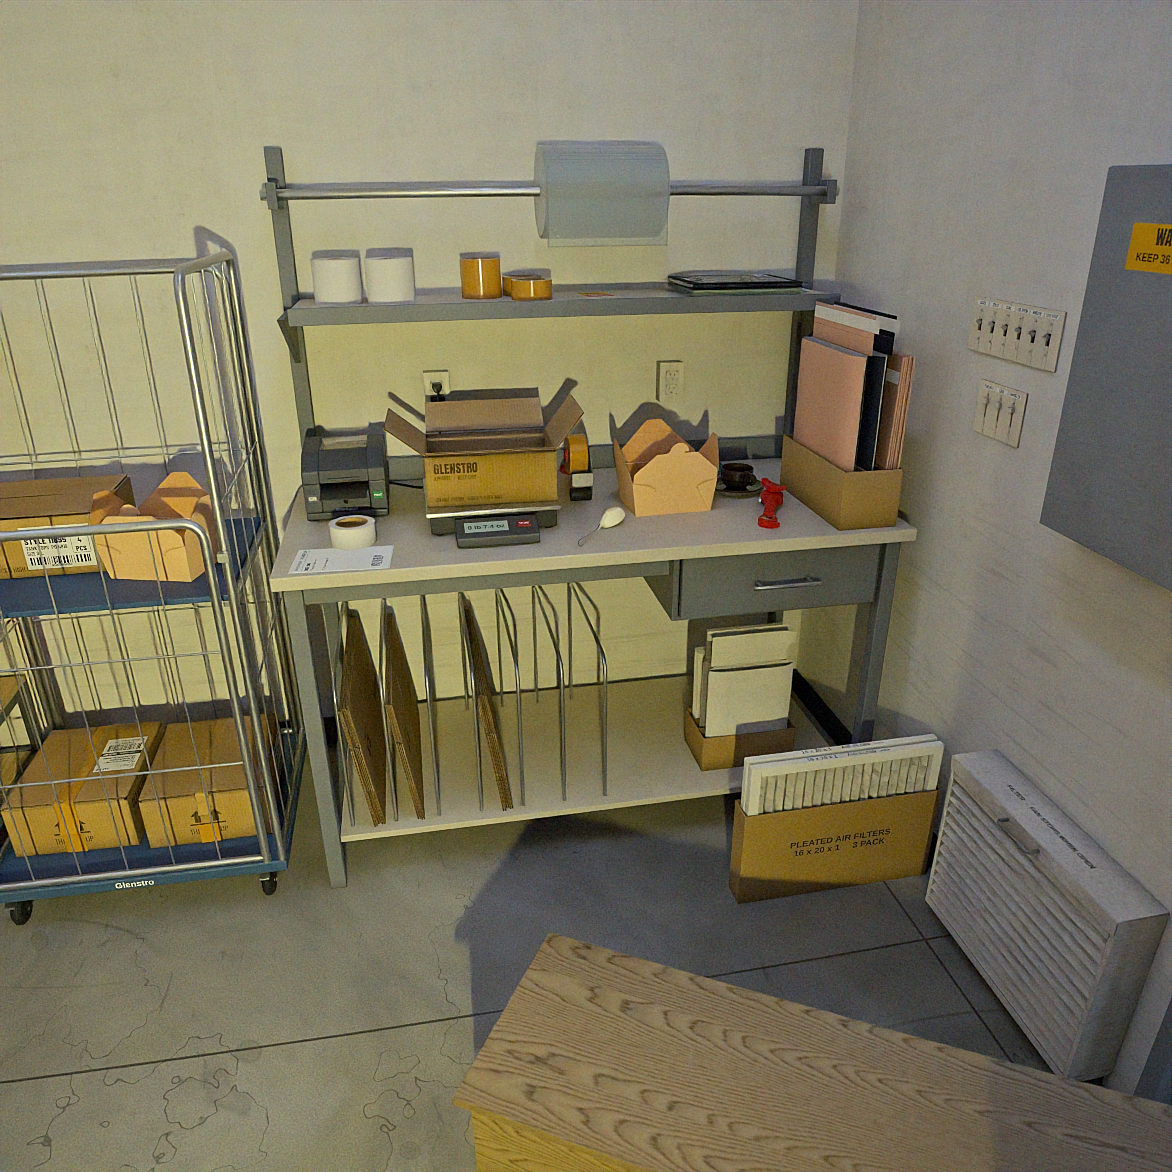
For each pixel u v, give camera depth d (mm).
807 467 2271
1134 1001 1629
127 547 1962
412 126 2229
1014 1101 1302
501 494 2127
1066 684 1771
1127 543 1455
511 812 2325
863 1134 1261
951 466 2101
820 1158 1230
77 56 2032
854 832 2197
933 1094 1317
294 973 2023
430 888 2278
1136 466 1421
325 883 2294
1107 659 1654
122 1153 1624
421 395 2502
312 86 2151
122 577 2009
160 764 2296
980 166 1889
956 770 1982
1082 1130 1256
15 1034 1860
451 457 2072
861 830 2199
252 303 2323
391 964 2049
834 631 2797
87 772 2262
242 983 1996
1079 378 1529
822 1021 1442
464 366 2493
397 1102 1728
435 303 2187
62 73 2039
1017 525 1882
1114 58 1500
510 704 2820
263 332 2356
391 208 2296
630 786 2425
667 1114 1295
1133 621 1583
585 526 2169
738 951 2079
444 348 2463
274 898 2244
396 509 2297
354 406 2479
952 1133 1259
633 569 2079
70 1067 1790
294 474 2522
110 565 1993
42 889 2084
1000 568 1951
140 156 2139
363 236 2310
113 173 2142
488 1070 1364
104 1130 1665
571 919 2177
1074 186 1626
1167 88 1400
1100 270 1457
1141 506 1418
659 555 2038
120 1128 1670
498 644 2718
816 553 2149
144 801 2162
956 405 2060
